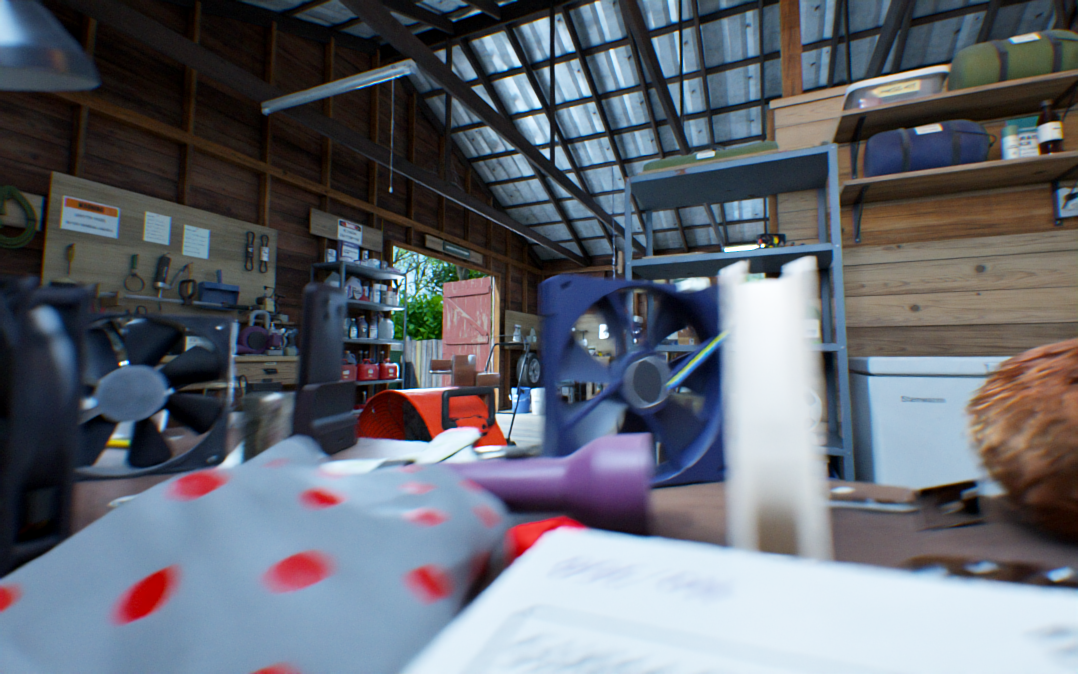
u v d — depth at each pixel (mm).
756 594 120
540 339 9064
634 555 143
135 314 373
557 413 301
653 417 353
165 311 3465
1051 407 225
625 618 109
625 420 342
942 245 2087
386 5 4250
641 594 119
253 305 3975
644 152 6470
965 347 2026
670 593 120
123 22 2527
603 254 8825
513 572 131
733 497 307
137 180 3433
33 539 206
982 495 259
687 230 7825
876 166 1994
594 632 103
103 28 3288
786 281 202
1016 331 1965
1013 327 1970
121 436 494
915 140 1939
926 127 1950
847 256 2224
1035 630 104
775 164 1998
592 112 6023
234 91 4081
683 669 91
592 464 230
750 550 163
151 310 3389
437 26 4909
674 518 266
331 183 4932
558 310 307
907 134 1959
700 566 135
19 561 199
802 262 163
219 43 3991
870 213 2203
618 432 341
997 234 2016
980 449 260
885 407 1612
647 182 2189
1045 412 226
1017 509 286
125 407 366
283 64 4507
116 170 3326
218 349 396
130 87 3420
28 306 202
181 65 3722
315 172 4765
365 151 3997
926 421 1565
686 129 6035
